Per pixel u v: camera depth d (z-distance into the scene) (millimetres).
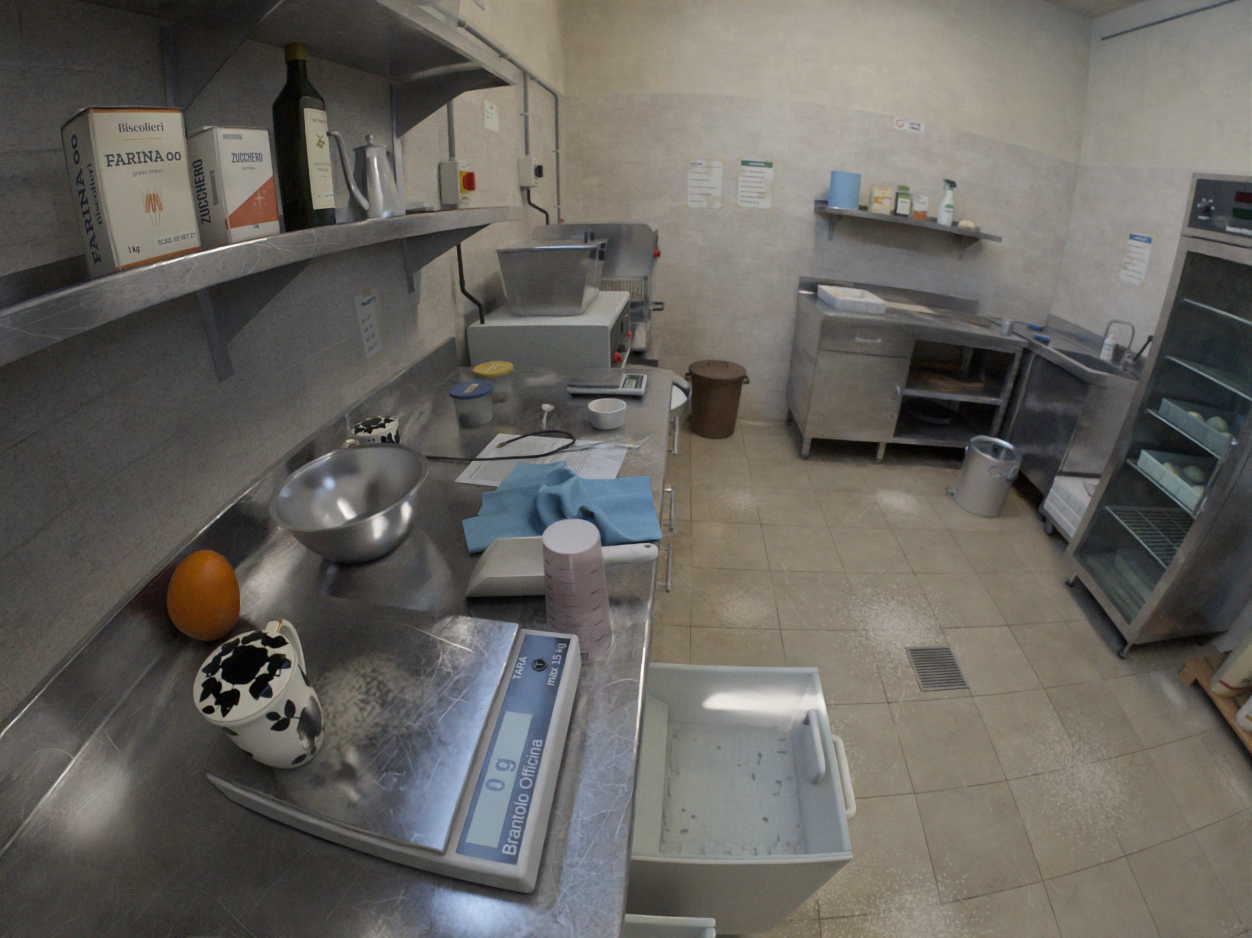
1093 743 1148
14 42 188
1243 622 1228
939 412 2848
